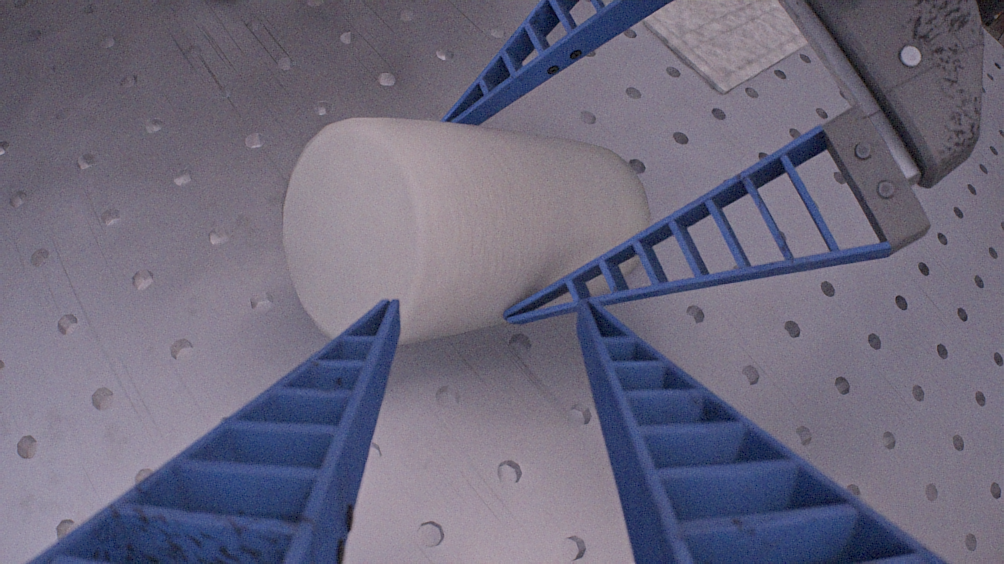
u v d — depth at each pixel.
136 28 0.415
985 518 0.346
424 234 0.158
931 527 0.337
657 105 0.469
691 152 0.451
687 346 0.371
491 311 0.193
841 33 0.149
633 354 0.129
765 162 0.161
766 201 0.443
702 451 0.095
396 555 0.284
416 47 0.451
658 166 0.438
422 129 0.177
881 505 0.340
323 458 0.094
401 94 0.426
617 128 0.448
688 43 0.510
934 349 0.408
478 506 0.303
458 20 0.474
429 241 0.158
